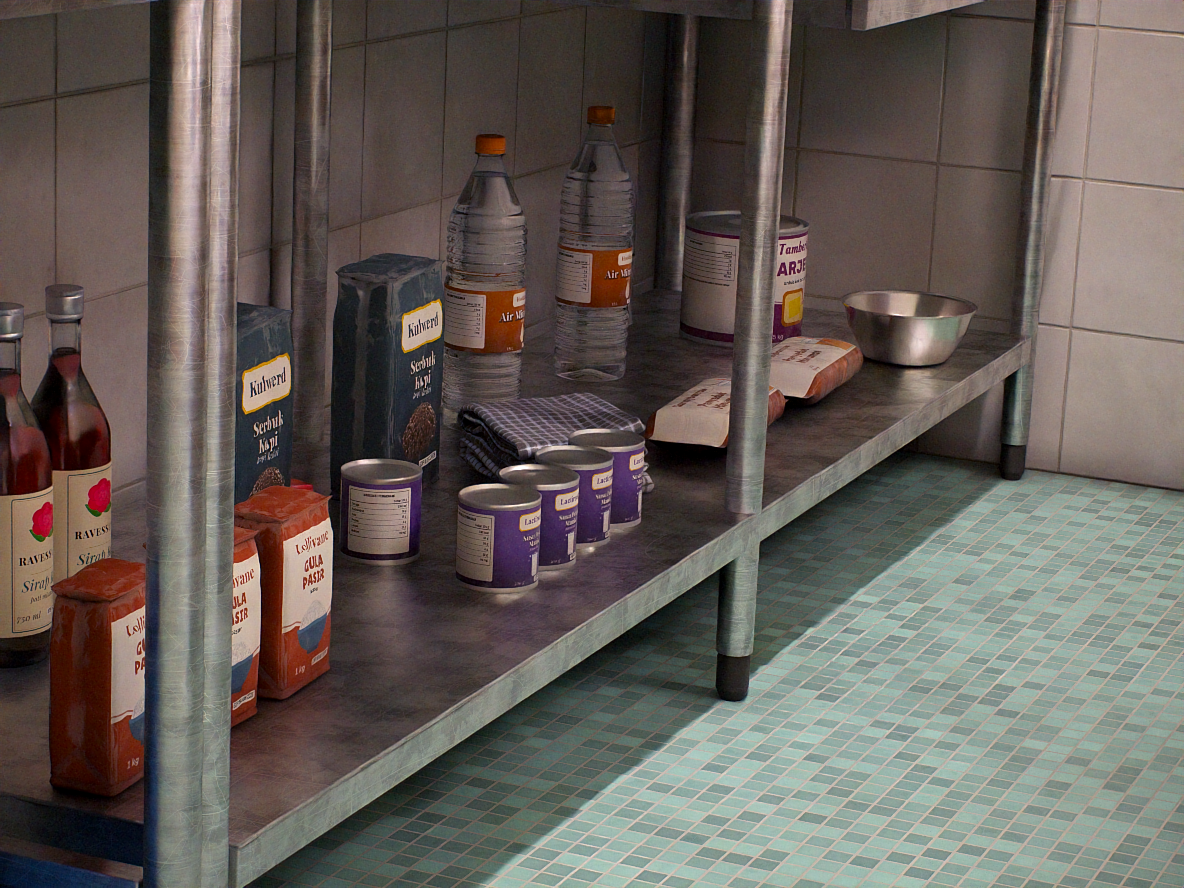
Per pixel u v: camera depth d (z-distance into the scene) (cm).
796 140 394.6
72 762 205.2
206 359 179.6
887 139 389.2
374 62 321.5
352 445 281.9
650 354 356.7
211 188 184.2
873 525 359.7
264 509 224.9
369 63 320.5
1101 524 365.0
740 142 398.1
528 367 346.5
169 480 179.9
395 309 278.0
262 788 208.6
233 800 206.1
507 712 286.3
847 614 323.1
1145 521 367.4
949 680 302.3
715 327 362.7
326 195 300.8
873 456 321.0
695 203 402.5
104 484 238.2
